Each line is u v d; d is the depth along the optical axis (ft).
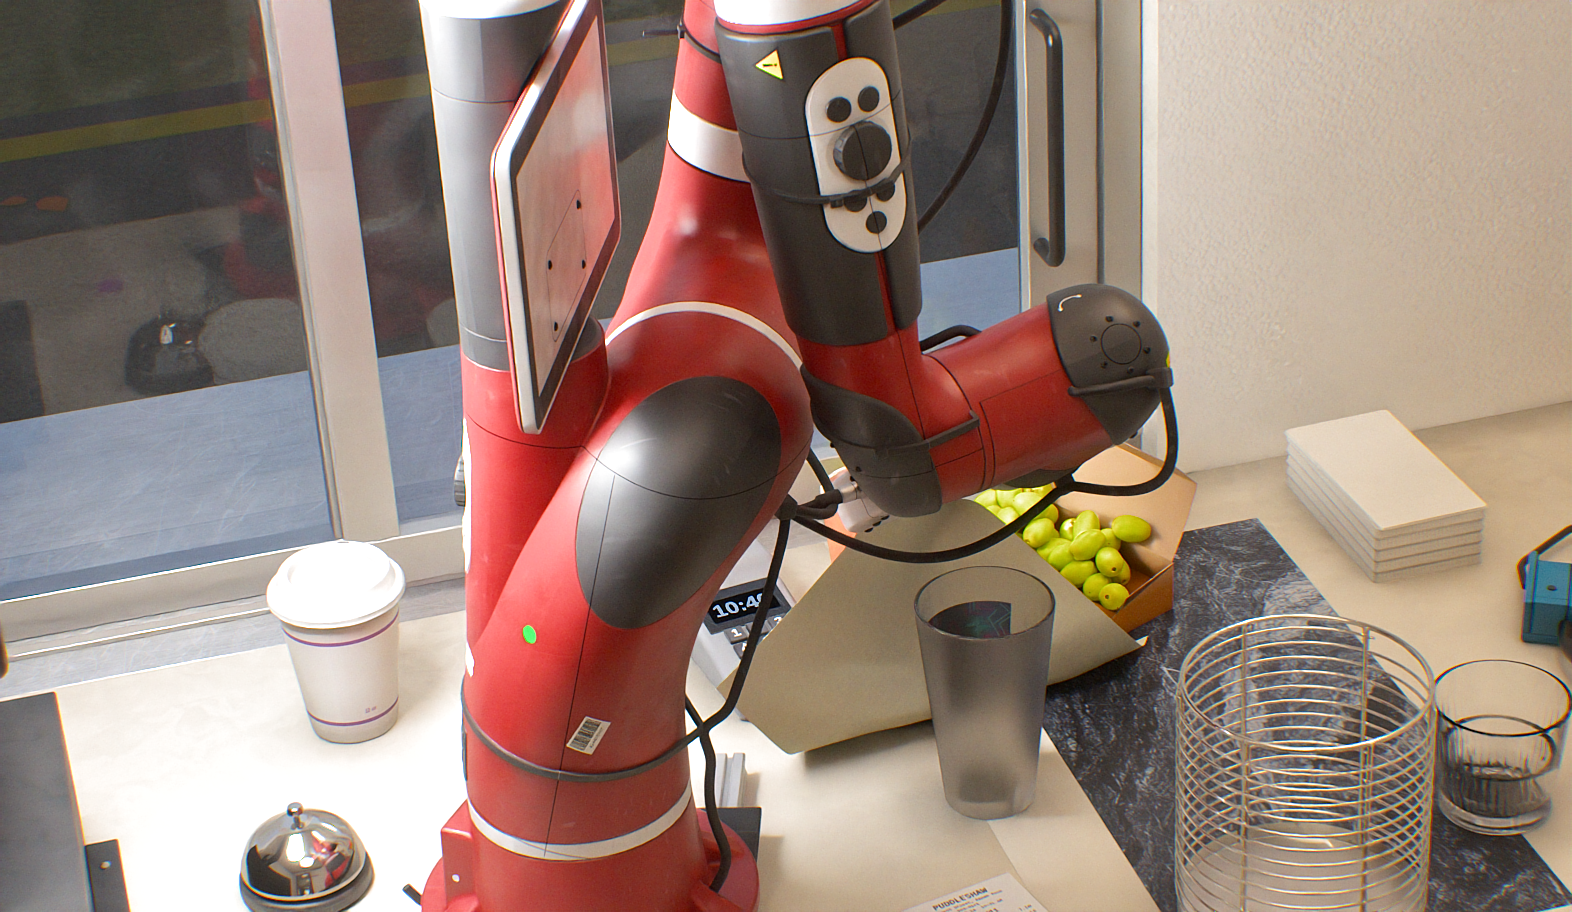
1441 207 7.957
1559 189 8.020
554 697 6.042
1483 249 8.046
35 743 6.793
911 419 5.855
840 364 5.807
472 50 5.545
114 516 8.299
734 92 5.632
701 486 5.847
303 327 7.646
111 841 7.019
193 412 8.773
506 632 6.068
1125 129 7.745
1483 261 8.063
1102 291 6.055
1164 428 8.056
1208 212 7.796
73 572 7.834
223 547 7.892
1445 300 8.089
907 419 5.847
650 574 5.879
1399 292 8.043
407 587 7.891
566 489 5.942
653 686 6.074
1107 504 7.667
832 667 6.978
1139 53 7.659
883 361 5.790
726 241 6.277
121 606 7.821
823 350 5.813
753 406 5.924
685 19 6.225
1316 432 7.959
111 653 7.717
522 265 5.447
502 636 6.081
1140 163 7.799
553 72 5.657
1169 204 7.758
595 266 6.048
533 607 5.996
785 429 5.986
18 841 6.485
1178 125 7.663
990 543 6.447
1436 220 7.971
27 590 7.774
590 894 6.301
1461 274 8.065
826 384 5.855
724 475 5.864
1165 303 7.886
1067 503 7.753
